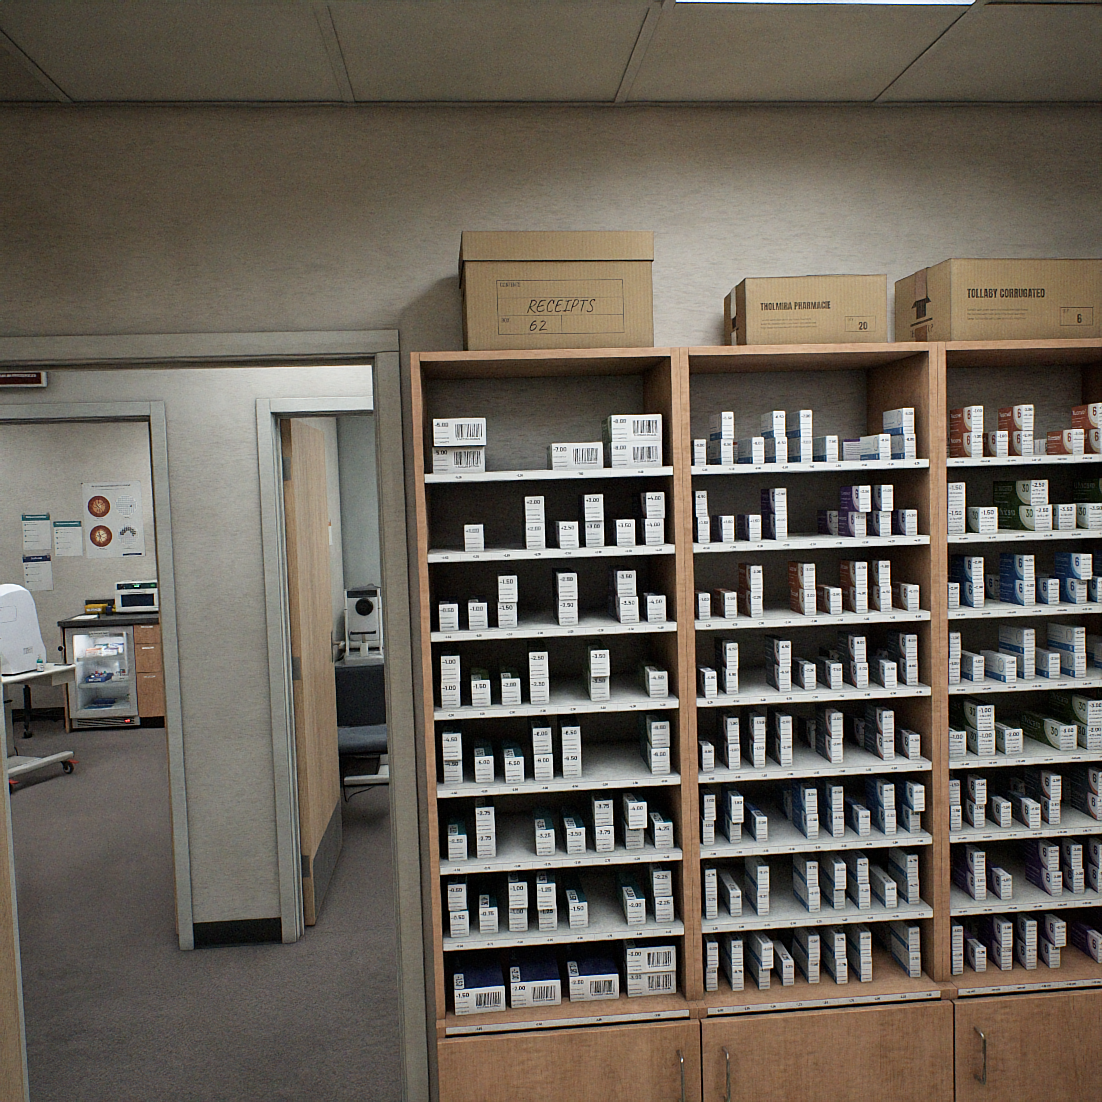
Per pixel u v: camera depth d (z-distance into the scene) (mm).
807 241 2355
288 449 3889
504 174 2287
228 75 2077
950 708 2260
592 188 2306
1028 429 2112
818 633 2405
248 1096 2878
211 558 3768
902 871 2178
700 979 2091
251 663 3803
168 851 4923
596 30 1926
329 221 2261
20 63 1990
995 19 1932
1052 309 2128
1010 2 1866
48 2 1743
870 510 2071
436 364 2026
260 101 2217
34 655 6184
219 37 1905
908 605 2107
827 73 2163
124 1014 3363
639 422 2045
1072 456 2095
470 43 1964
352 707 5025
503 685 2051
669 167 2318
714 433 2112
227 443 3748
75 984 3584
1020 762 2125
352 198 2262
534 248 1994
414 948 2359
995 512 2091
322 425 5977
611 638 2363
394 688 2322
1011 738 2143
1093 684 2129
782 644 2089
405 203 2272
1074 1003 2111
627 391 2332
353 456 6662
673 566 2061
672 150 2316
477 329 1994
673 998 2104
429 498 2226
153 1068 3036
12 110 2191
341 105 2240
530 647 2113
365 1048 3109
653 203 2319
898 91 2275
